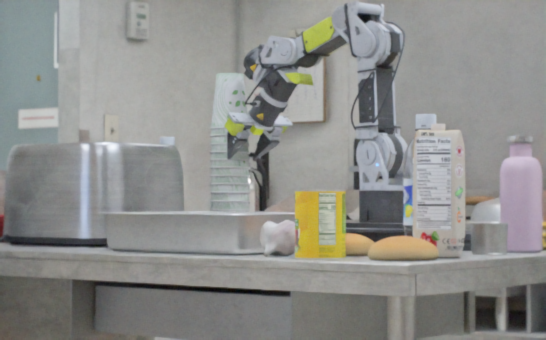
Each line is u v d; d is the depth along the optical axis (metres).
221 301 2.475
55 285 3.101
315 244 2.068
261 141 2.807
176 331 2.539
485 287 2.099
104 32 4.975
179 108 5.280
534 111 4.736
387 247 2.023
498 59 4.824
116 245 2.360
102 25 4.968
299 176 5.352
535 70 4.736
